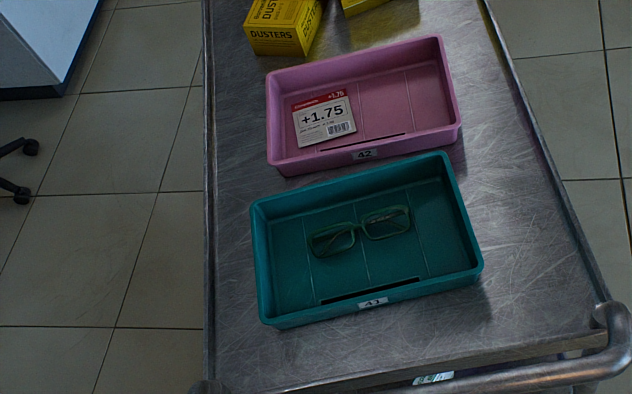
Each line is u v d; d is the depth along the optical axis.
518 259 0.722
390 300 0.717
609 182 1.686
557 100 1.867
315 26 1.009
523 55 1.990
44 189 2.196
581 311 0.675
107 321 1.842
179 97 2.284
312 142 0.883
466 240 0.725
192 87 2.296
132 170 2.145
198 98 2.257
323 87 0.940
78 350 1.814
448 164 0.761
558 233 0.728
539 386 0.566
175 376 1.694
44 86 2.393
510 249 0.731
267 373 0.723
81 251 2.007
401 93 0.896
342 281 0.759
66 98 2.431
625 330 0.569
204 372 0.719
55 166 2.245
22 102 2.479
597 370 0.558
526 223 0.744
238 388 0.722
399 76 0.915
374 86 0.917
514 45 2.021
